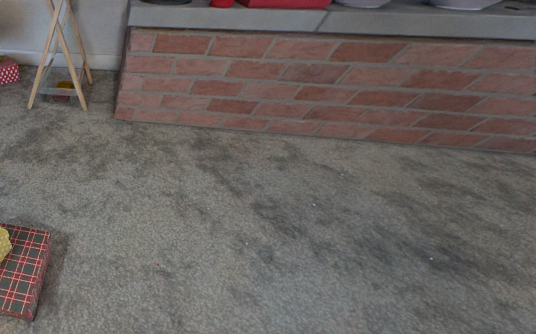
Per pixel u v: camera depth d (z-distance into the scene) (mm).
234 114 902
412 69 696
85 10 1195
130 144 881
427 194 699
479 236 598
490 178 743
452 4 617
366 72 720
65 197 699
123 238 601
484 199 684
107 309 485
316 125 879
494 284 515
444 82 707
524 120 750
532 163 792
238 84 811
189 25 689
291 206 670
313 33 671
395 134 855
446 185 724
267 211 658
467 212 651
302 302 493
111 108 1074
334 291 507
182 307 487
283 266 547
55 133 935
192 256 566
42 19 1260
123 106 956
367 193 704
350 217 643
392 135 859
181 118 952
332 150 848
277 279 526
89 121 997
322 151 845
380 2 622
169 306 488
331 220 635
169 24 696
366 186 724
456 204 671
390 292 505
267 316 475
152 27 723
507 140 805
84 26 1252
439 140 845
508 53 632
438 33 612
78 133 935
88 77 1237
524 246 578
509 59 642
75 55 1371
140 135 922
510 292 503
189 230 617
